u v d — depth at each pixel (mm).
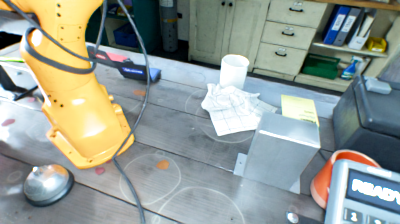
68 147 482
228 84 661
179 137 534
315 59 2435
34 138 509
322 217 404
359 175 267
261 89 706
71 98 437
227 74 640
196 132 550
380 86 472
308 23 1951
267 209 410
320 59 2418
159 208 401
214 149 512
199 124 572
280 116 387
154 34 2767
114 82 695
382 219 249
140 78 700
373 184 263
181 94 664
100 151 470
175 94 663
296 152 361
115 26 2667
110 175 447
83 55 420
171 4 2414
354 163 275
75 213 386
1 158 464
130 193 420
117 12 2393
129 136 469
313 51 2431
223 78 661
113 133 475
